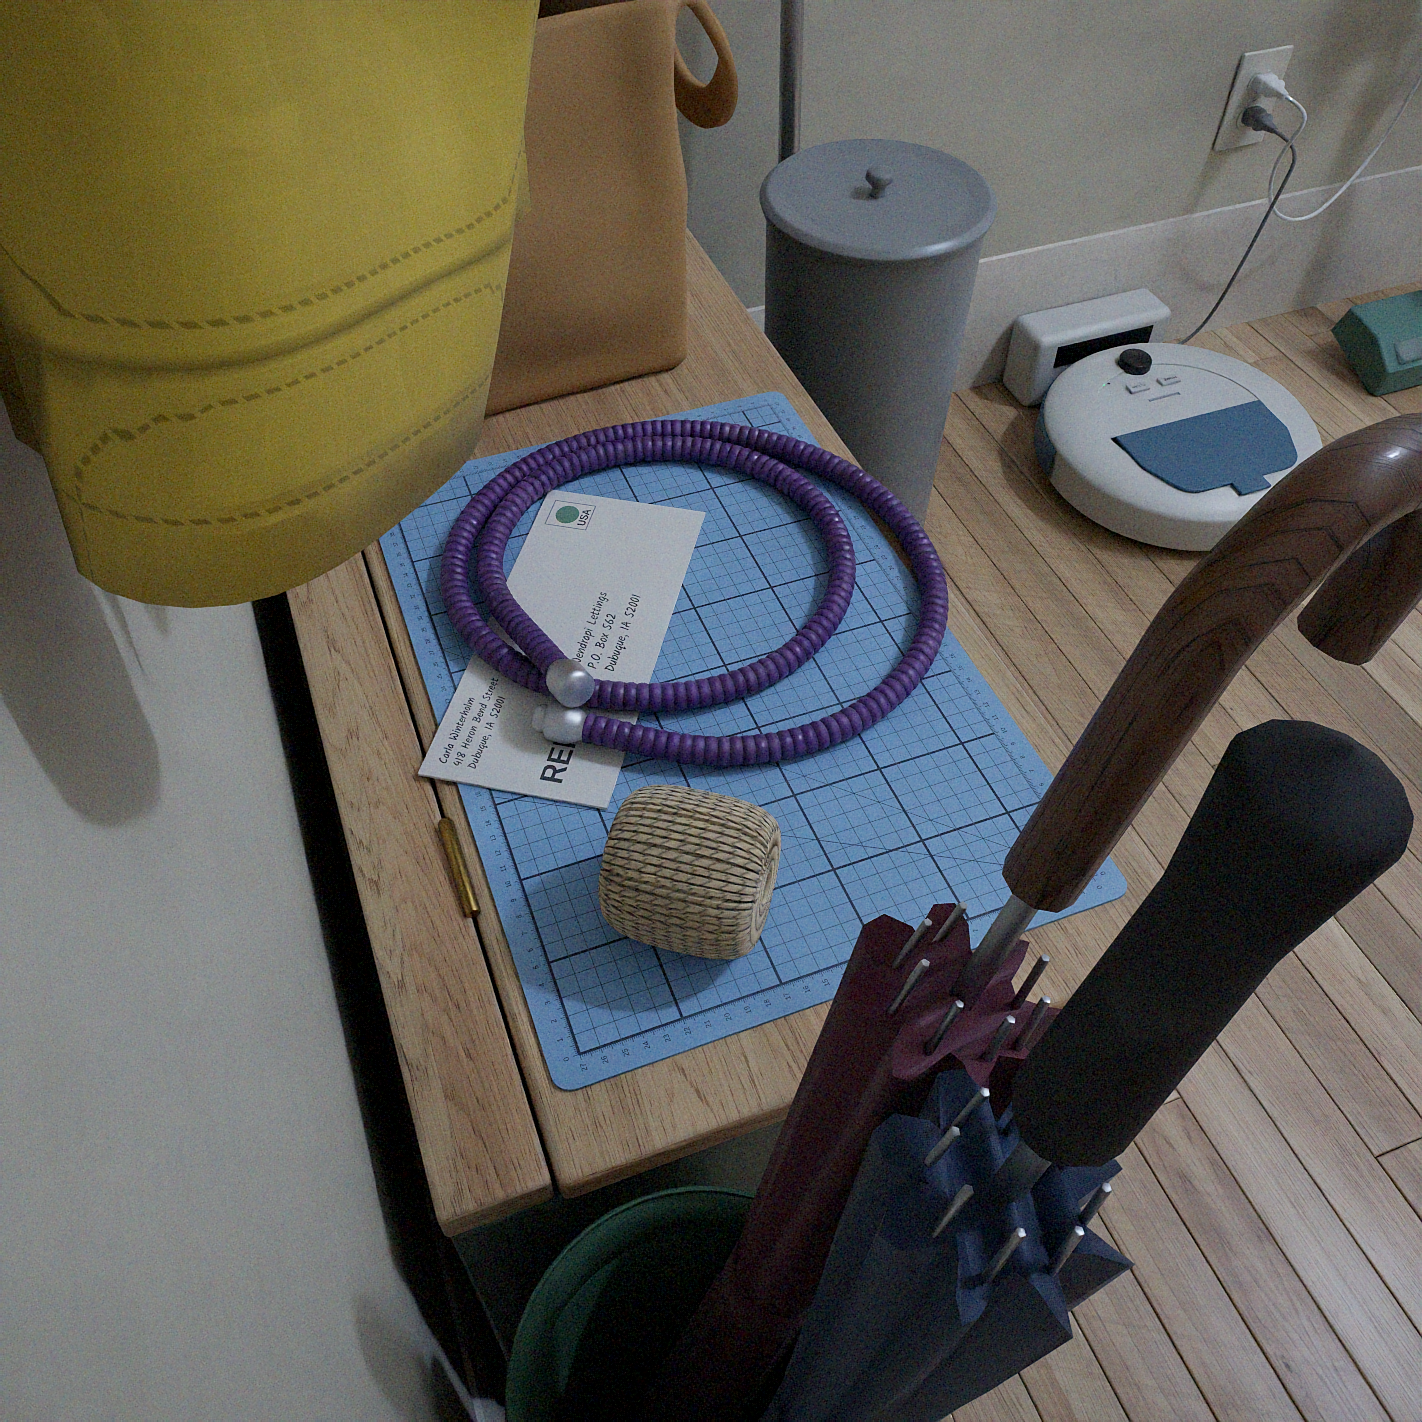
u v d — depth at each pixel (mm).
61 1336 168
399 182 227
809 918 621
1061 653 1367
